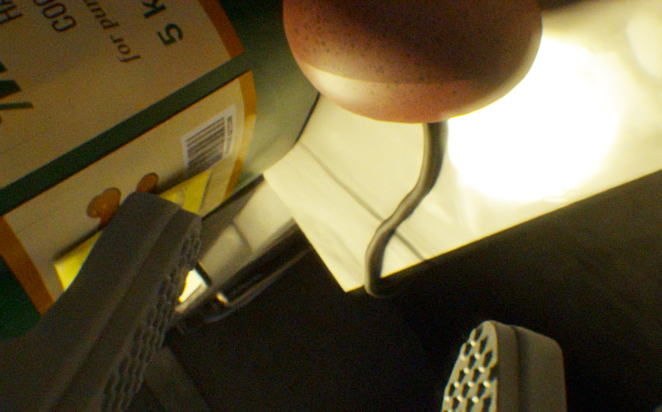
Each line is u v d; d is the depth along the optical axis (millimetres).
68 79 235
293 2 199
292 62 284
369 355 2506
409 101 190
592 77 206
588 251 1717
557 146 231
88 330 91
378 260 387
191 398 2283
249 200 587
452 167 283
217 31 260
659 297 1621
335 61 192
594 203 1611
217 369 2338
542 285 1939
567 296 1880
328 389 2435
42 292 285
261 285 1636
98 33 242
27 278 260
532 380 105
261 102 287
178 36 253
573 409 2172
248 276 2439
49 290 289
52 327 90
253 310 2417
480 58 178
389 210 345
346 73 192
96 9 244
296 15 198
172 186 287
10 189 228
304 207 430
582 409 2133
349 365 2476
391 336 2547
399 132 300
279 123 322
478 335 120
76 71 237
